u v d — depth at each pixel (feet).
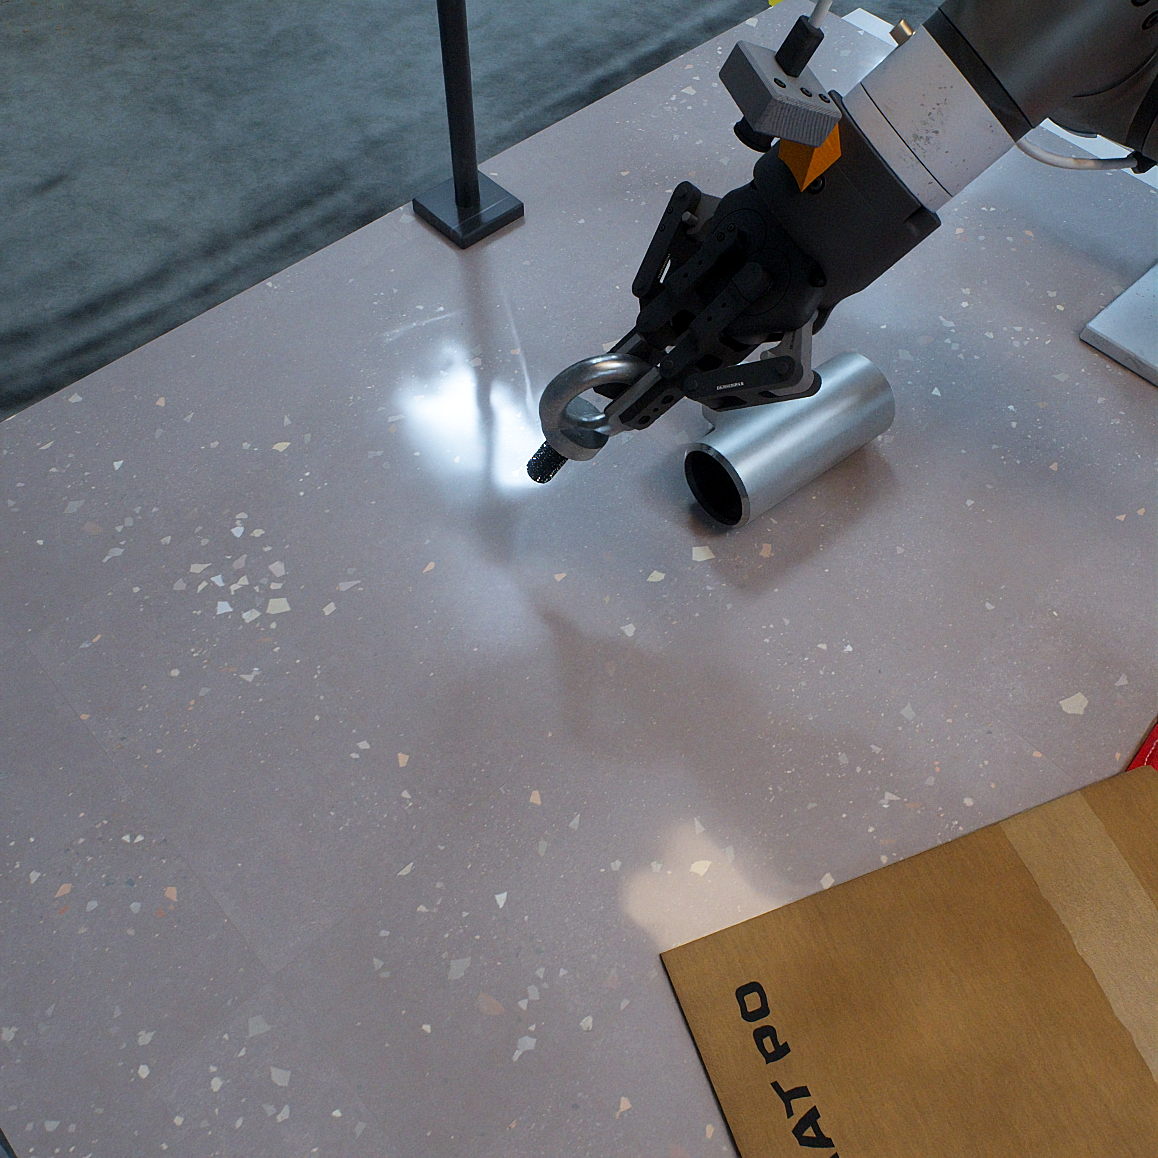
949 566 2.076
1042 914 1.686
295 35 8.045
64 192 7.001
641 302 1.742
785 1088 1.553
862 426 2.090
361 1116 1.533
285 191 7.054
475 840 1.758
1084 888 1.710
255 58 7.872
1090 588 2.056
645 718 1.885
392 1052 1.580
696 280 1.634
